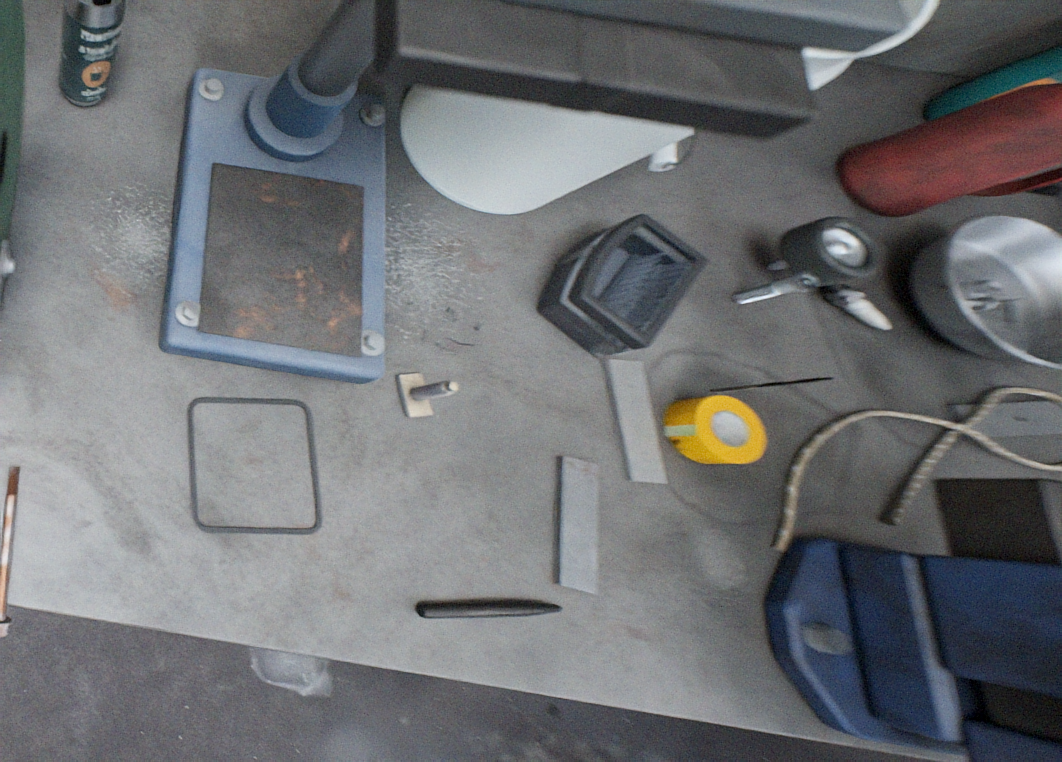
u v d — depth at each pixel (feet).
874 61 1.669
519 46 0.573
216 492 1.296
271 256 1.327
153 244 1.451
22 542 1.255
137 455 1.312
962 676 1.066
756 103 0.565
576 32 0.580
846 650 1.171
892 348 1.443
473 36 0.574
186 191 1.379
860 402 1.403
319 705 3.732
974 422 1.365
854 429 1.384
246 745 3.658
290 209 1.360
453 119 1.373
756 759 3.733
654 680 1.224
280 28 1.641
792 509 1.310
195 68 1.595
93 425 1.327
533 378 1.391
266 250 1.331
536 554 1.284
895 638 1.149
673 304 1.317
